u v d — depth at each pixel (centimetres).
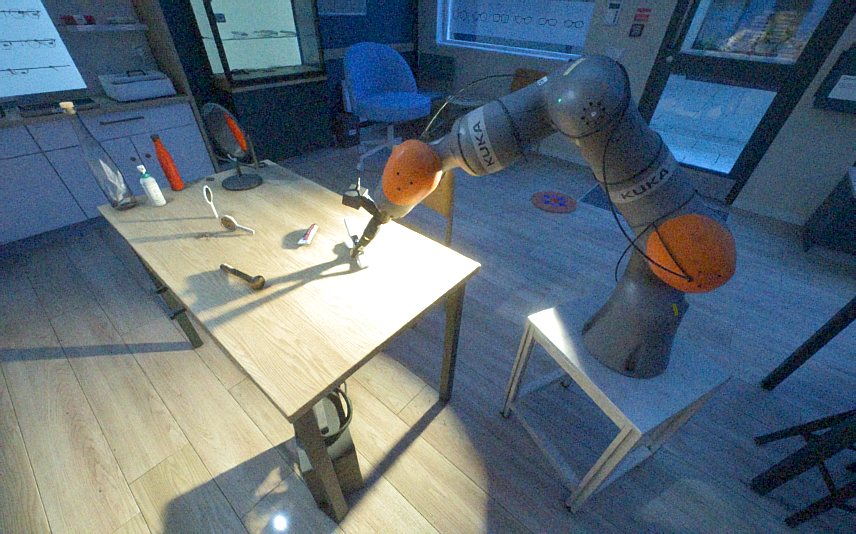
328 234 113.6
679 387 92.3
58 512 114.6
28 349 164.2
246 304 87.3
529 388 141.6
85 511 115.1
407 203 84.0
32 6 201.5
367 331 81.8
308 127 334.7
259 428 138.9
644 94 315.3
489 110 68.9
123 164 237.5
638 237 74.3
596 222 278.6
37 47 209.1
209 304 86.8
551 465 131.8
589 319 106.0
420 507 119.5
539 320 109.7
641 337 89.2
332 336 80.2
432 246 110.4
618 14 296.6
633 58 305.9
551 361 169.8
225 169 324.9
